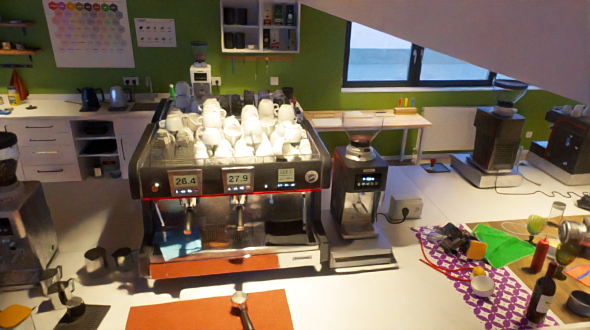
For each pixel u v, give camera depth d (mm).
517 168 3196
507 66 619
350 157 2027
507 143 2815
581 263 2163
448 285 1969
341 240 2092
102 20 4258
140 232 2274
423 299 1875
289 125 1914
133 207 2511
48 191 2654
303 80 4913
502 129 2746
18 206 1712
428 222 2477
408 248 2228
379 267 2071
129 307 1767
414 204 2416
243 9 4338
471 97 5421
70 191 2664
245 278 1960
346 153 2072
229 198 1876
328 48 4808
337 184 2143
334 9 1541
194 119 2091
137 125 4183
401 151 5462
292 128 1878
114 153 4318
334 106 5124
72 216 2397
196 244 1845
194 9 4376
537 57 560
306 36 4704
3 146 1668
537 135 5869
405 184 2930
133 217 2410
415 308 1822
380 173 1964
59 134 4082
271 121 2051
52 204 2511
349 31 4894
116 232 2266
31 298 1797
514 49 603
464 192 2851
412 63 5206
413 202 2426
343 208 2092
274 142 1925
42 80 4401
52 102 4395
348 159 2019
